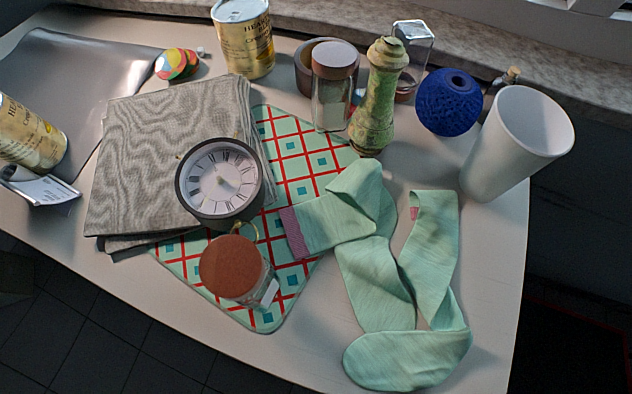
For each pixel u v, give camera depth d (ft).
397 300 1.060
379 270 1.039
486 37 1.452
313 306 1.068
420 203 1.125
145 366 3.375
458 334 0.921
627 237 2.194
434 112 1.202
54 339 3.478
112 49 1.639
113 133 1.324
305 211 1.204
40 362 3.356
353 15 1.510
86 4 1.858
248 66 1.444
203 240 1.168
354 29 1.472
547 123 0.942
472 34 1.458
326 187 1.228
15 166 1.177
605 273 2.831
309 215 1.197
